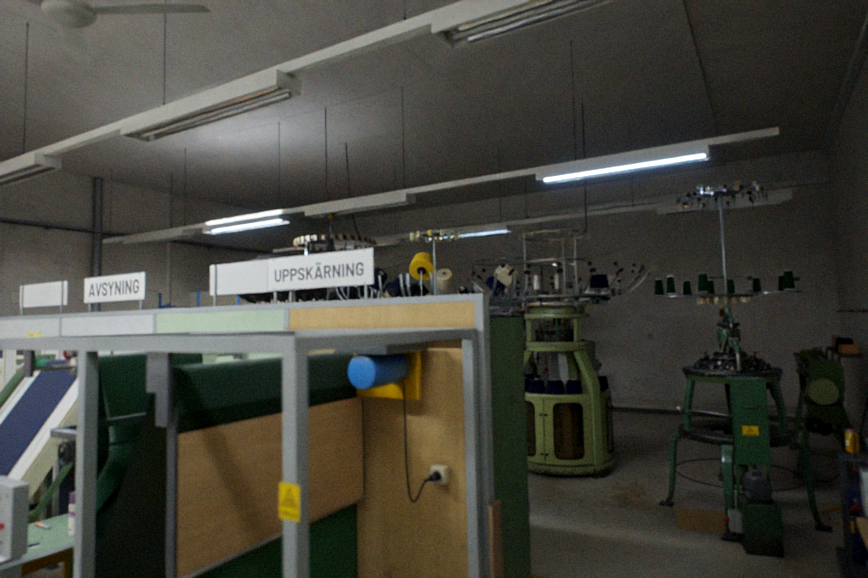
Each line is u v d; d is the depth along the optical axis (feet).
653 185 36.100
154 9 7.878
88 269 33.080
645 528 16.263
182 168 31.980
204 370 6.047
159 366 5.611
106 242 31.414
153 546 6.954
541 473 22.258
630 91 22.466
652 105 24.019
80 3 7.717
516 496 8.384
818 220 31.483
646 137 28.320
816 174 31.637
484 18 8.495
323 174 33.970
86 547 6.133
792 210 32.141
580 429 24.959
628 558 14.278
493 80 21.134
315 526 7.312
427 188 20.646
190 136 26.608
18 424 11.096
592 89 22.182
